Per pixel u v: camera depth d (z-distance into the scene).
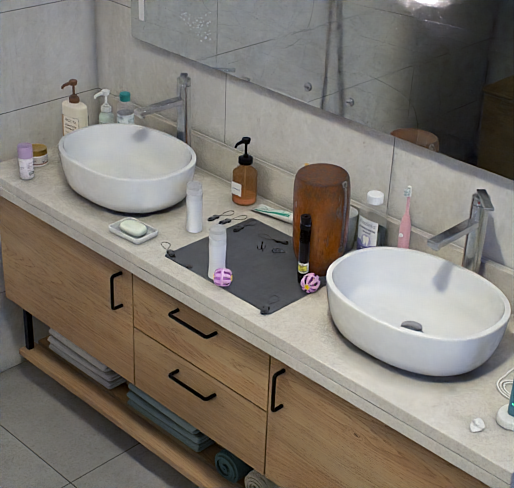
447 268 2.415
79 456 3.196
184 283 2.546
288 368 2.401
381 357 2.235
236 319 2.442
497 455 2.026
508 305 2.257
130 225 2.744
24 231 3.075
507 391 2.201
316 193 2.454
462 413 2.135
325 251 2.528
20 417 3.351
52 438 3.266
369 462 2.303
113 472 3.138
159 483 3.102
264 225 2.822
